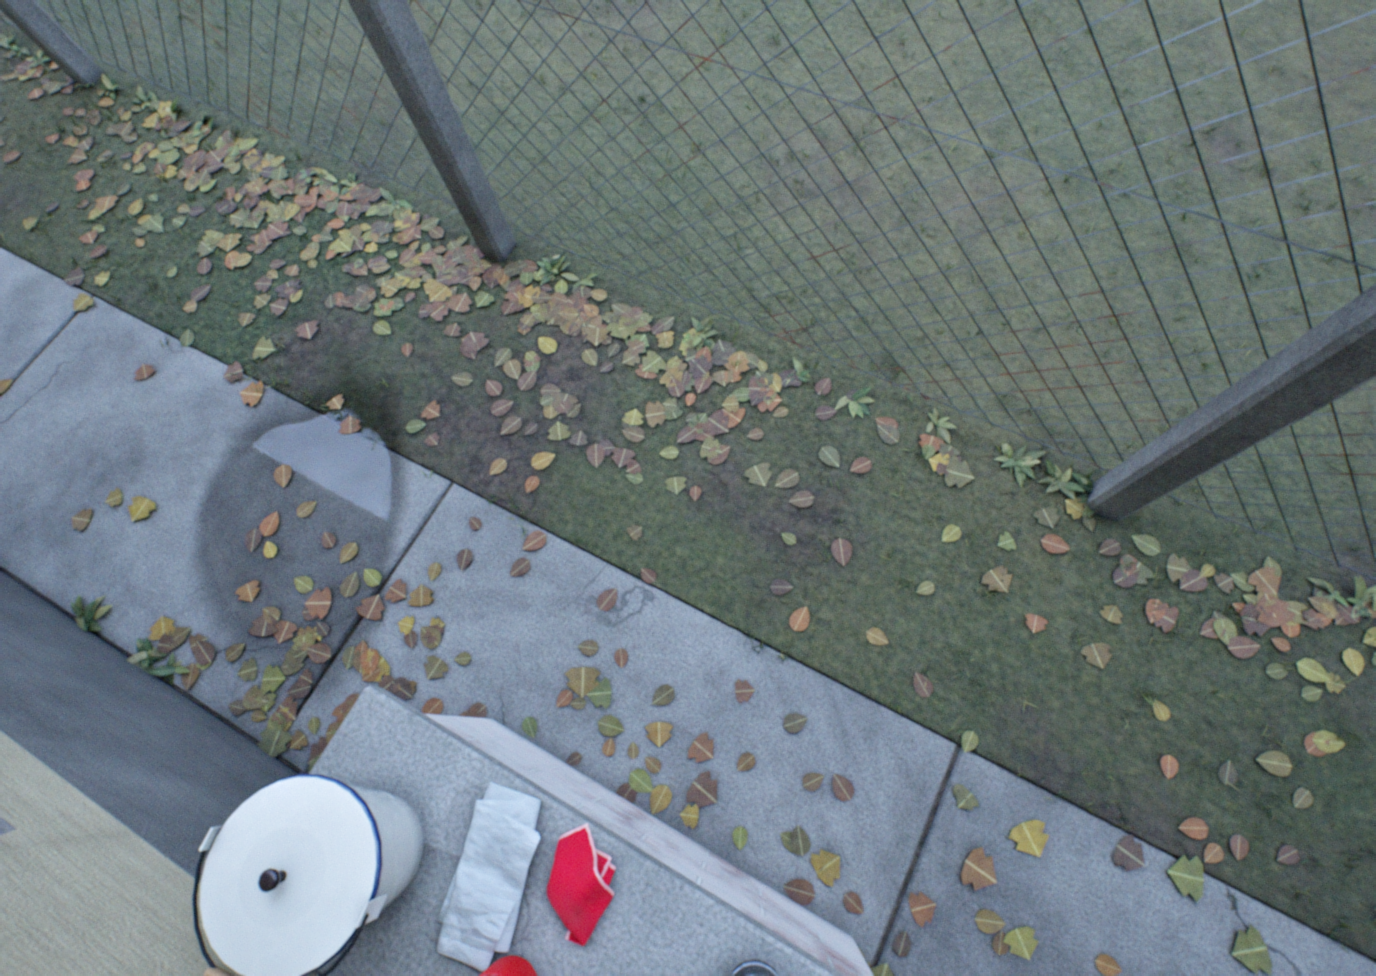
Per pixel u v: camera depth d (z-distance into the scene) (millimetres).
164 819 1112
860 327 1884
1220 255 1881
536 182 2150
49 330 2086
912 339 1859
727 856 1459
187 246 2163
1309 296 1818
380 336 1989
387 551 1756
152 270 2139
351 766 1038
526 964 912
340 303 2038
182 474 1878
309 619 1704
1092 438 1724
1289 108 2038
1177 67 2124
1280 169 1964
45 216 2252
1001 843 1430
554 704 1594
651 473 1778
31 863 861
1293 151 1983
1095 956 1351
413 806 1012
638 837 1220
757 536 1699
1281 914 1356
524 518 1768
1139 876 1392
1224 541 1612
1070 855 1414
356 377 1946
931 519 1682
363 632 1686
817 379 1838
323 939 783
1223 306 1826
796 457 1764
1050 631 1570
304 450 1876
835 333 1883
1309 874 1372
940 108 2135
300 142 2201
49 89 2459
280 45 2461
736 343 1895
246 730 1624
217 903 804
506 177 2166
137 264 2152
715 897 969
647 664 1610
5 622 1517
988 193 2009
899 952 1374
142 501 1852
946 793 1472
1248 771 1443
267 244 2136
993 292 1892
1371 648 1509
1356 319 943
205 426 1926
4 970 698
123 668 1626
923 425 1770
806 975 904
